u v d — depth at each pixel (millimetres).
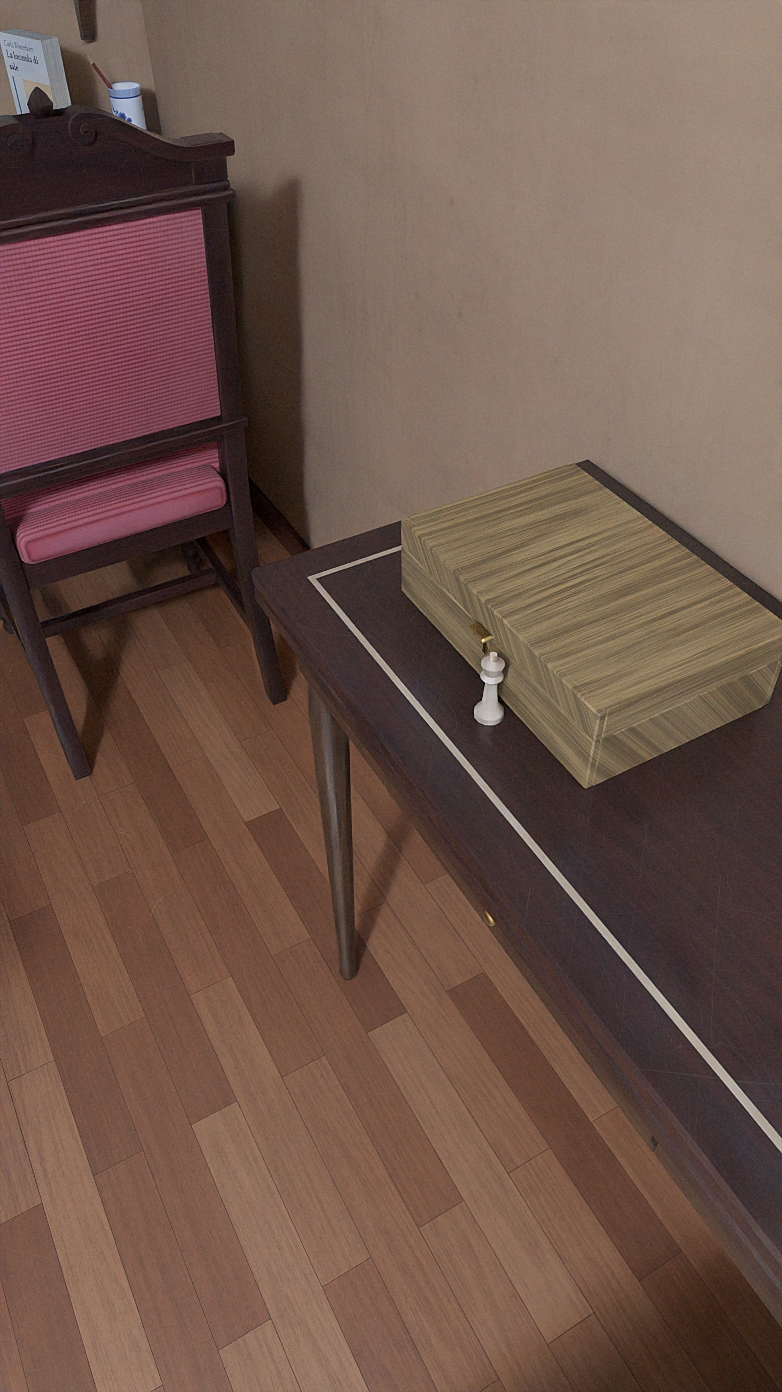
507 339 1255
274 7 1486
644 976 684
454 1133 1353
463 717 865
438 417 1482
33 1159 1334
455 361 1384
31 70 1834
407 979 1521
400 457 1642
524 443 1303
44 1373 1159
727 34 824
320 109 1471
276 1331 1188
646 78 915
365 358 1628
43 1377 1157
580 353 1138
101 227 1283
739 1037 652
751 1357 1165
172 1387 1148
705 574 869
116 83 1971
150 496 1619
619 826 778
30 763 1847
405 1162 1327
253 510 2442
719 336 946
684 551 893
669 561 883
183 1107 1382
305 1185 1307
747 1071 635
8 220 1217
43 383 1389
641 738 799
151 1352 1173
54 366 1379
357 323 1609
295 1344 1178
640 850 761
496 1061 1426
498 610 836
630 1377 1151
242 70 1657
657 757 830
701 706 816
